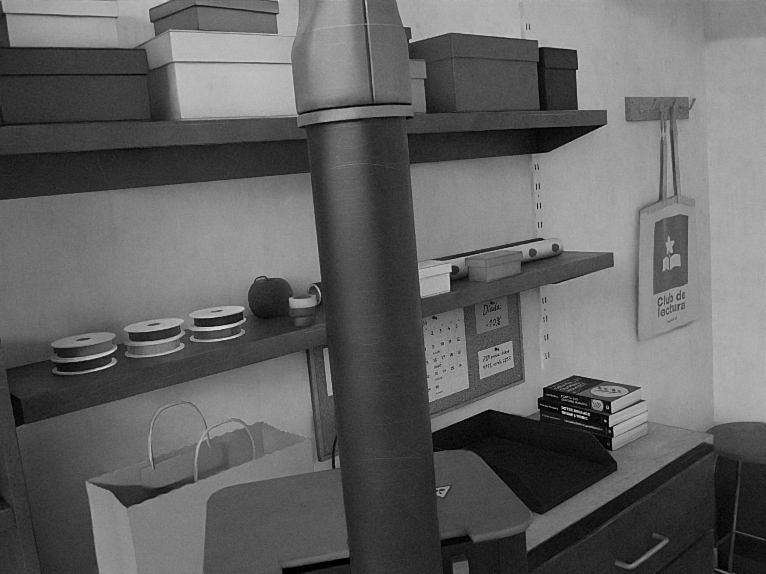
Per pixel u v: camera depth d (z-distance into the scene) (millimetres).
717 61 2491
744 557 2691
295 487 599
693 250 2451
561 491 1492
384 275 376
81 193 1198
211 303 1361
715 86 2510
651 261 2290
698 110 2508
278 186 1441
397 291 380
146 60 1034
